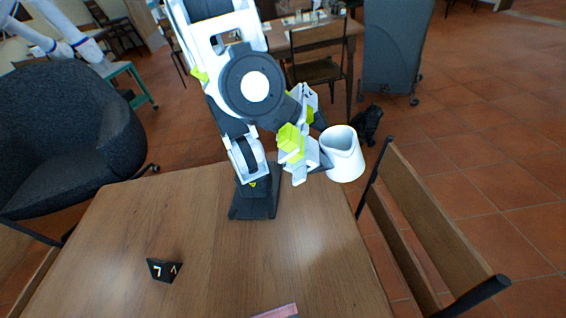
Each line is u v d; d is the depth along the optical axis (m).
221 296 0.482
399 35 1.773
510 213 1.261
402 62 1.897
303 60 1.597
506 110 1.854
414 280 0.510
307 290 0.463
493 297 1.012
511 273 1.064
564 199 1.267
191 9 0.244
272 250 0.536
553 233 1.155
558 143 1.540
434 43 2.992
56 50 2.440
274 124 0.311
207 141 2.256
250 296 0.473
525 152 1.532
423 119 1.947
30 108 1.378
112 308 0.503
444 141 1.725
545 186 1.339
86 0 4.502
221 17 0.232
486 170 1.482
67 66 1.356
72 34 2.047
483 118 1.832
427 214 0.461
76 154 1.431
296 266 0.500
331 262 0.494
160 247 0.593
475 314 0.981
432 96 2.162
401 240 0.549
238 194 0.664
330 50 1.567
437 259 0.441
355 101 2.323
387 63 1.948
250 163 0.543
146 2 5.062
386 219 0.608
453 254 0.404
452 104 2.025
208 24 0.230
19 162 1.344
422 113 2.006
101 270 0.574
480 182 1.428
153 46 5.001
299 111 0.328
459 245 0.391
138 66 4.540
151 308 0.489
